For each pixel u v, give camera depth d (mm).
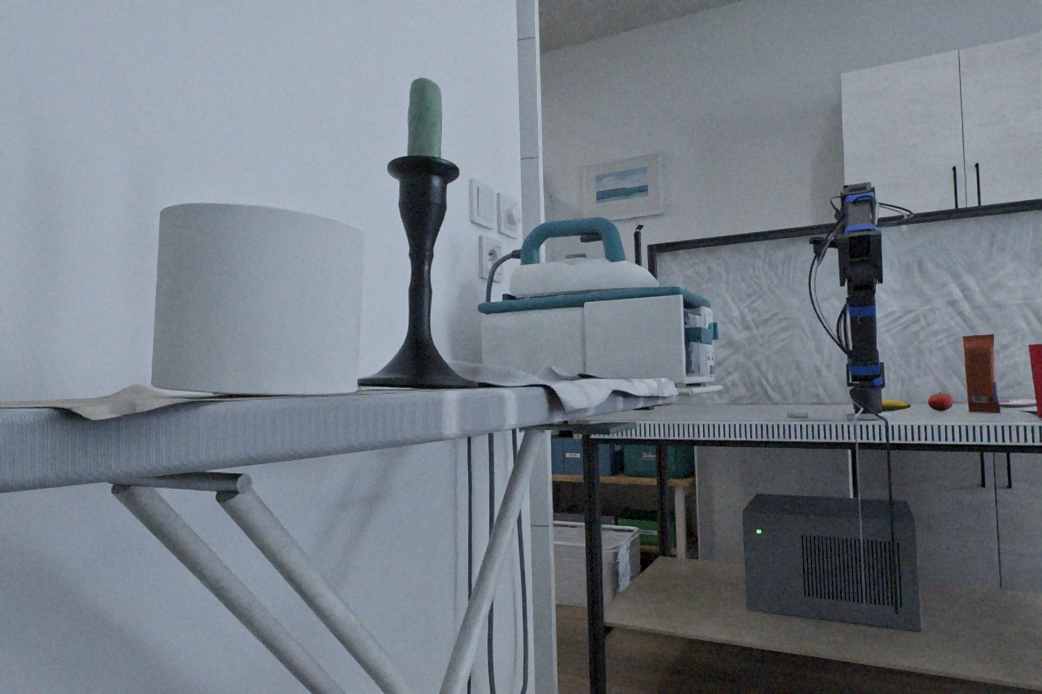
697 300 1077
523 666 1312
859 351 1574
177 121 705
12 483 244
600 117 3512
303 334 348
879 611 1779
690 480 2918
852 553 1811
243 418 303
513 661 1324
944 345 2187
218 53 755
